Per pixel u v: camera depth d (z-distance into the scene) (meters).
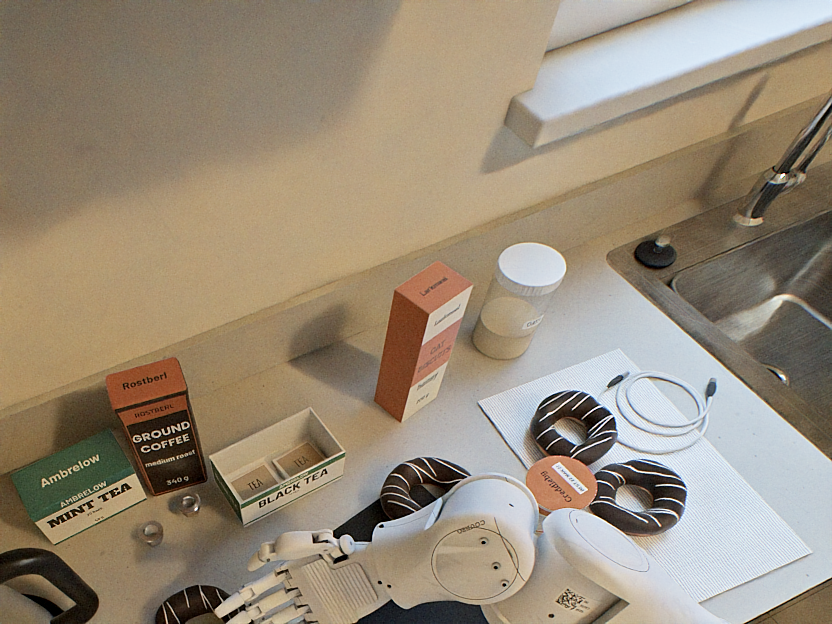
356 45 0.521
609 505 0.634
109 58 0.452
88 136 0.490
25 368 0.654
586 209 0.810
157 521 0.688
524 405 0.744
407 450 0.730
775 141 0.865
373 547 0.446
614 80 0.631
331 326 0.786
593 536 0.380
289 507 0.705
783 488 0.673
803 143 0.764
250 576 0.669
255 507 0.669
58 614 0.643
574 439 0.717
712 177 0.872
